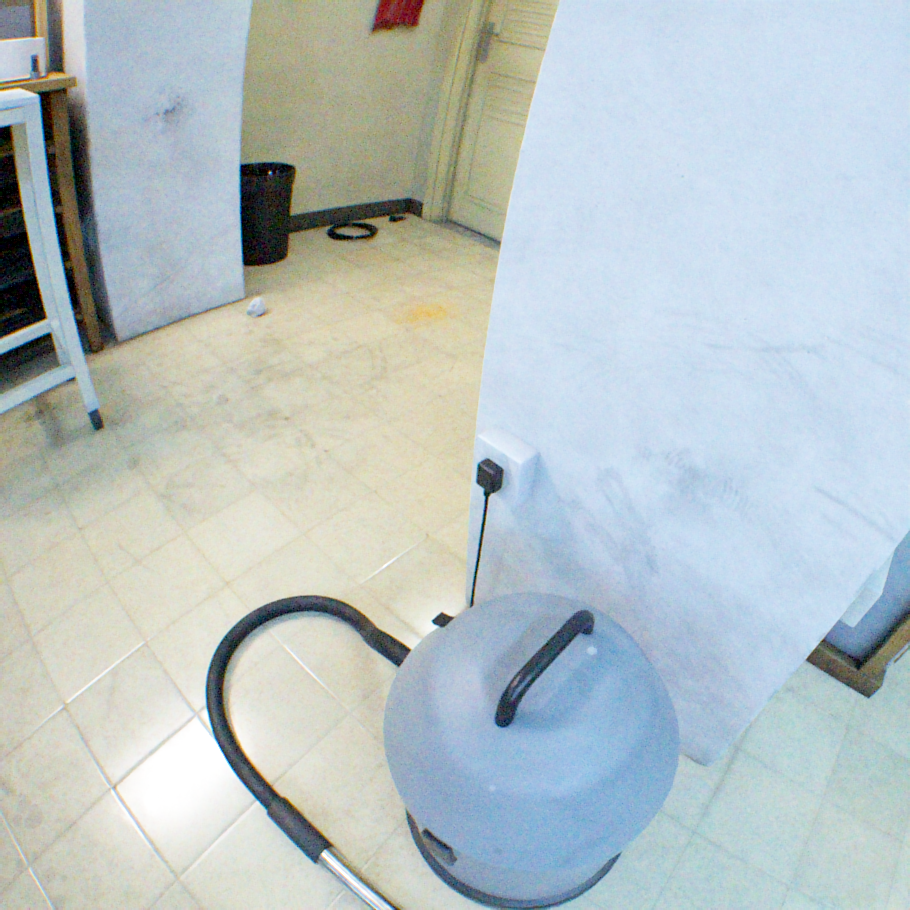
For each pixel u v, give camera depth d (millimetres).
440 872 628
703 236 497
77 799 478
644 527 728
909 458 528
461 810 453
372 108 1898
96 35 542
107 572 731
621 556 776
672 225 503
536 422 715
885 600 1119
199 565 845
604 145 481
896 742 1174
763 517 640
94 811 484
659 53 410
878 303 464
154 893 467
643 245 526
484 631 529
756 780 999
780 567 667
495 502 839
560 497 768
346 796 710
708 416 602
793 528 630
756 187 452
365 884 609
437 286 1971
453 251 2280
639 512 718
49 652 578
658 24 394
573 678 520
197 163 1043
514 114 2109
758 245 481
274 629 840
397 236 2235
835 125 395
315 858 601
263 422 1160
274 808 617
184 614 769
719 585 724
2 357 865
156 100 804
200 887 511
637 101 444
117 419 958
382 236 2188
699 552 710
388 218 2380
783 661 747
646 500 702
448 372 1578
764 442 590
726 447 613
